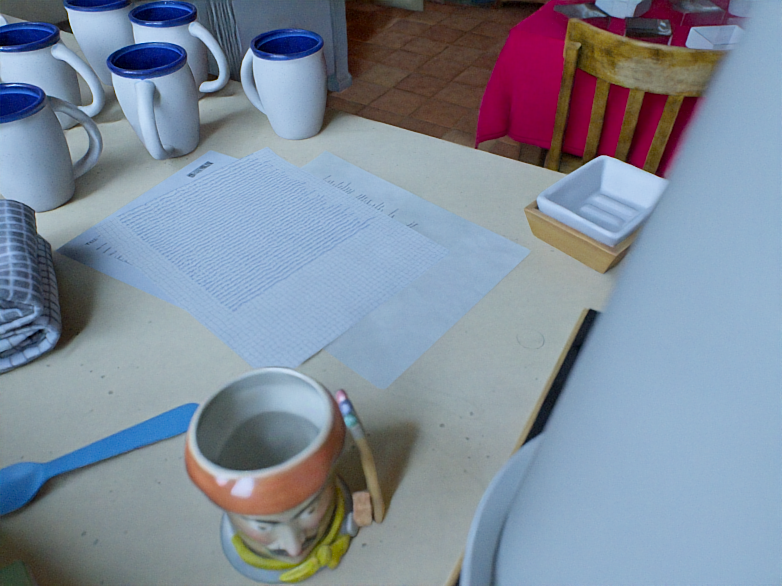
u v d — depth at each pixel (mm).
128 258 541
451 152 682
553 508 157
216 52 728
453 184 633
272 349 457
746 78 87
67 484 378
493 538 238
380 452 393
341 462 388
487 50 3249
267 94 655
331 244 555
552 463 161
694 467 100
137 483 378
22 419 414
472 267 531
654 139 1288
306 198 611
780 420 83
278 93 647
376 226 575
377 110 2722
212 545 349
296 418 352
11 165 542
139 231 570
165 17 757
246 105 772
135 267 532
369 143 698
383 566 339
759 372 85
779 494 87
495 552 238
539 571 168
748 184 84
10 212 486
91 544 350
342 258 539
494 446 397
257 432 357
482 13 3681
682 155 109
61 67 674
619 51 1175
